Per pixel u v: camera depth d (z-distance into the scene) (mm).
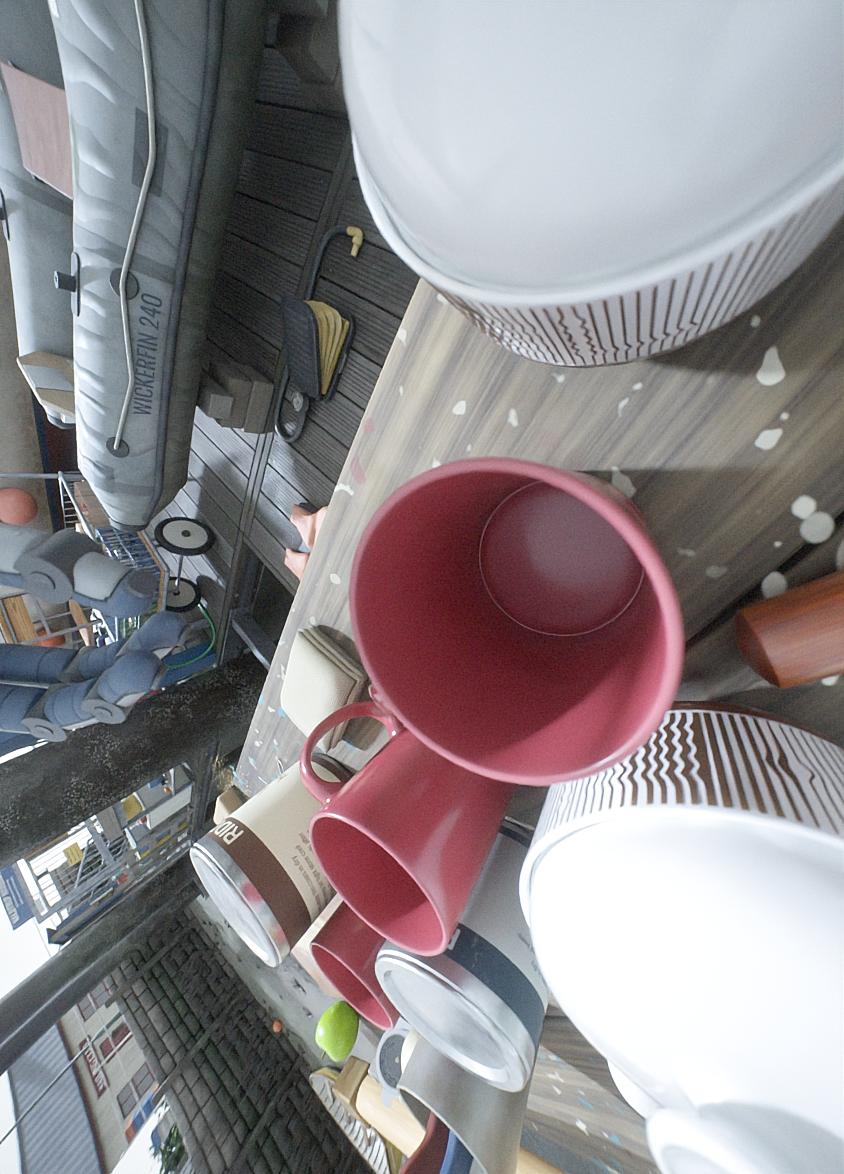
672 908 66
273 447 1419
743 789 75
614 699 86
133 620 1709
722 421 111
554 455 145
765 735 91
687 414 116
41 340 1224
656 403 120
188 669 2167
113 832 2882
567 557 149
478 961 141
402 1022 421
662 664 61
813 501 102
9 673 128
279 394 1291
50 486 3067
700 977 60
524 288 69
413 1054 232
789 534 108
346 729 283
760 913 58
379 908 161
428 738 95
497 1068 134
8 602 2302
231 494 1686
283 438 1340
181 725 1673
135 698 116
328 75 756
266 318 1255
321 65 733
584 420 135
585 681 111
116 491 1079
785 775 76
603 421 131
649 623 91
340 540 228
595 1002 77
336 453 1239
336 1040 488
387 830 129
